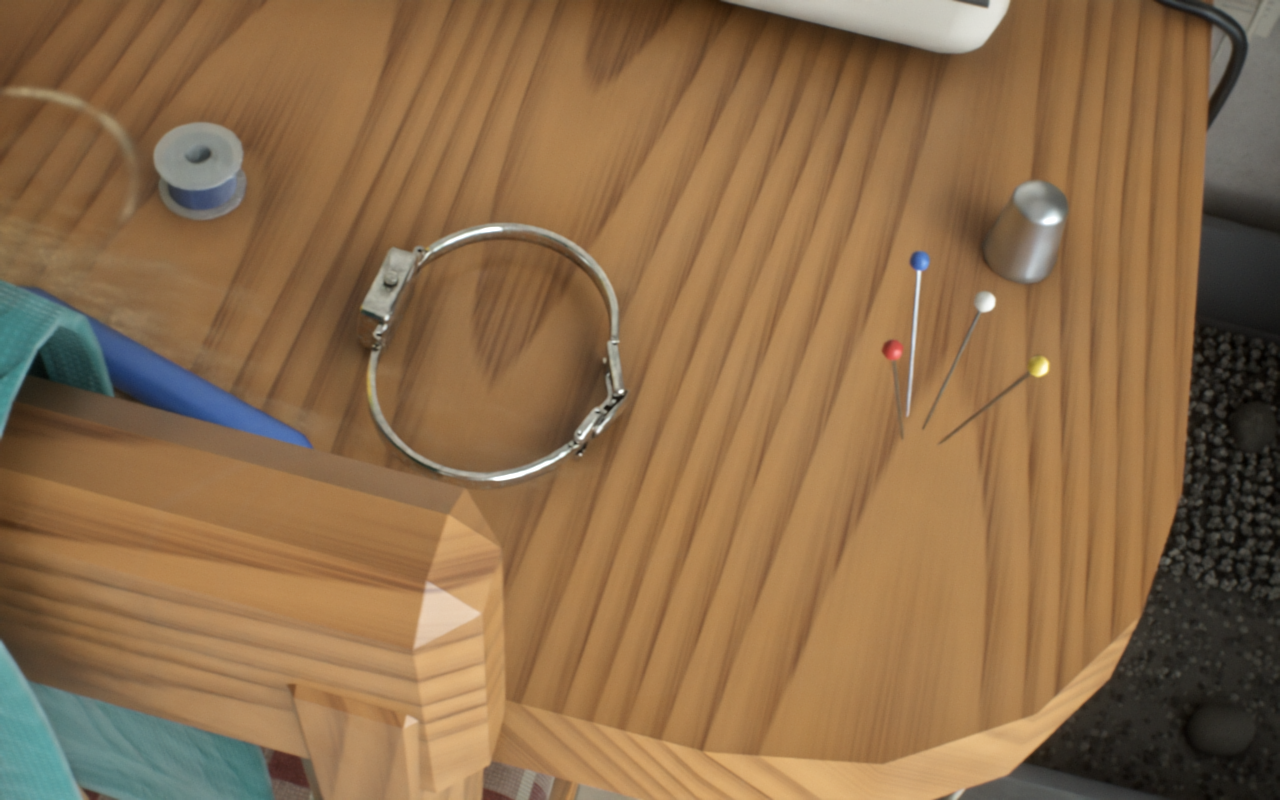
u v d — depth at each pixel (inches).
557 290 16.44
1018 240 16.66
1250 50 48.32
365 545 7.70
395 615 7.72
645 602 14.68
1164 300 17.06
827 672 14.47
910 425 15.94
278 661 8.44
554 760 14.56
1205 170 52.16
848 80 18.34
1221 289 52.51
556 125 17.60
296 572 7.72
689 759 14.11
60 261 16.10
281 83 17.59
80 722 14.03
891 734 14.21
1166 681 46.45
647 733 14.02
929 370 16.31
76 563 7.90
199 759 13.87
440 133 17.40
